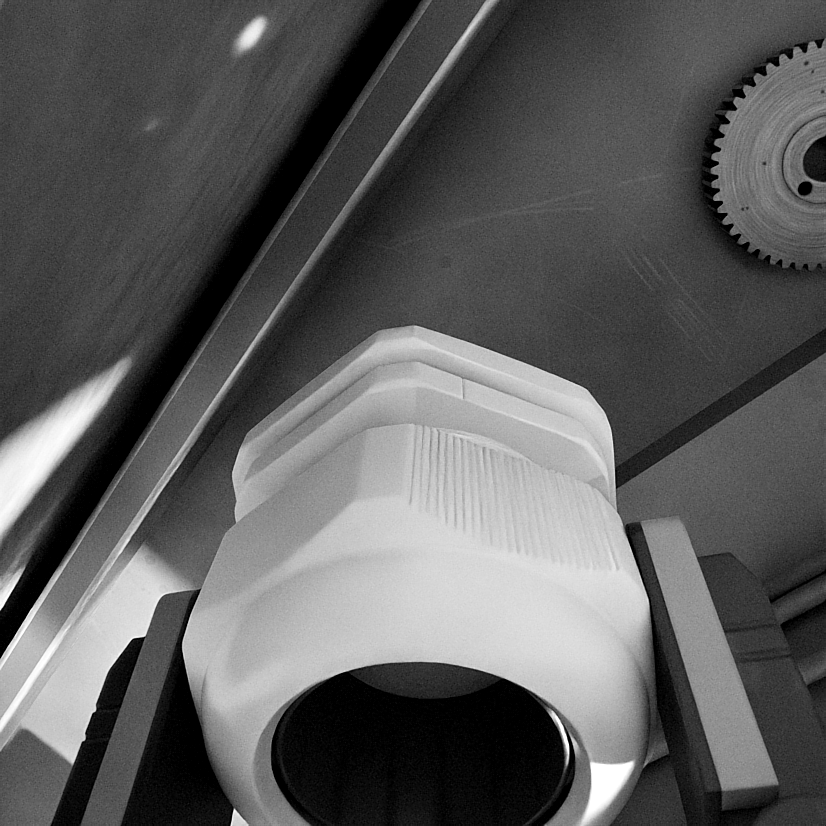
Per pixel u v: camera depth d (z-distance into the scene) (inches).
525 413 4.34
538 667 3.03
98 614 10.74
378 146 5.90
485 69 7.36
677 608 3.37
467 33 5.51
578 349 8.33
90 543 7.79
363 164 5.97
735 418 7.87
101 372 5.82
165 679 3.74
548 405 4.58
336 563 3.16
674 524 3.75
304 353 8.78
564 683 3.07
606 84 7.27
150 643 3.95
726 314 7.96
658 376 8.32
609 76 7.24
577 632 3.10
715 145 6.99
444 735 4.36
